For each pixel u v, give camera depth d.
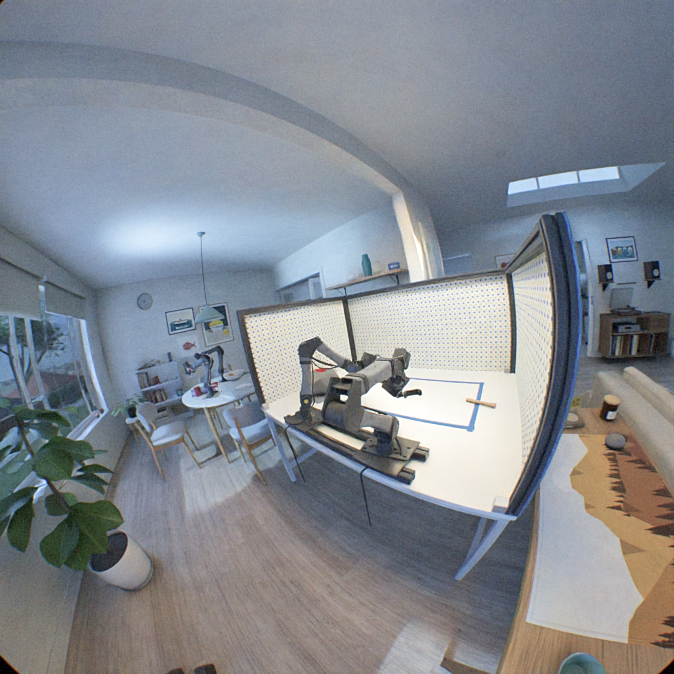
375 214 2.191
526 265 0.465
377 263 2.144
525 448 0.378
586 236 1.293
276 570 0.522
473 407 0.778
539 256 0.308
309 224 2.380
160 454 1.511
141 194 0.779
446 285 1.212
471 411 0.754
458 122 0.691
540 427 0.225
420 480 0.476
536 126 0.458
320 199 1.785
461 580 0.317
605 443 0.210
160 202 0.982
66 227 0.475
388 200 1.962
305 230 2.557
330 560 0.605
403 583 0.400
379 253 2.299
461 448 0.556
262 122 0.517
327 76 0.431
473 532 0.562
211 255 2.518
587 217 1.179
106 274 1.487
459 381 1.085
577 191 1.001
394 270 1.955
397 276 2.199
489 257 2.699
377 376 0.521
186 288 2.955
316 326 1.639
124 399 1.958
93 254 0.986
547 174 0.917
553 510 0.180
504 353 0.998
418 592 0.330
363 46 0.262
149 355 2.412
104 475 0.776
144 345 2.354
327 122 0.740
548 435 0.202
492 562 0.335
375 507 0.978
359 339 1.874
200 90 0.254
